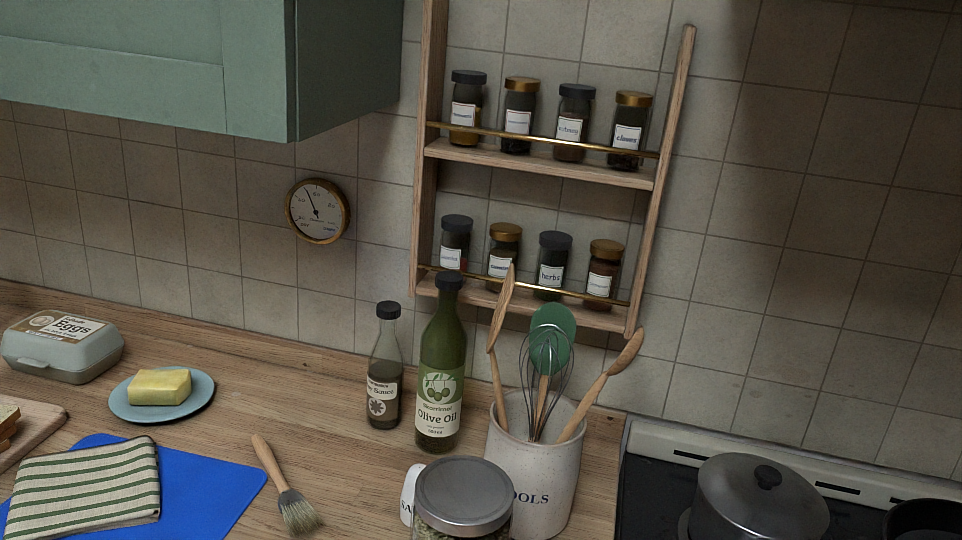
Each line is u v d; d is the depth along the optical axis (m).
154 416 0.965
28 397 0.997
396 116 0.935
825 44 0.781
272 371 1.119
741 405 0.974
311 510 0.845
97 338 1.041
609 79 0.851
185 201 1.069
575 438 0.786
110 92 0.670
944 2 0.739
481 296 0.932
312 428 0.993
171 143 1.036
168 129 1.028
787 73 0.801
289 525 0.800
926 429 0.923
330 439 0.974
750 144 0.840
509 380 1.051
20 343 1.021
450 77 0.898
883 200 0.828
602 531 0.859
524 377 1.042
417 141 0.862
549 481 0.789
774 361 0.938
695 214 0.888
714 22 0.800
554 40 0.849
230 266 1.095
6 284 1.218
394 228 1.000
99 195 1.104
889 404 0.922
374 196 0.988
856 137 0.809
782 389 0.950
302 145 0.985
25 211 1.154
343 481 0.897
